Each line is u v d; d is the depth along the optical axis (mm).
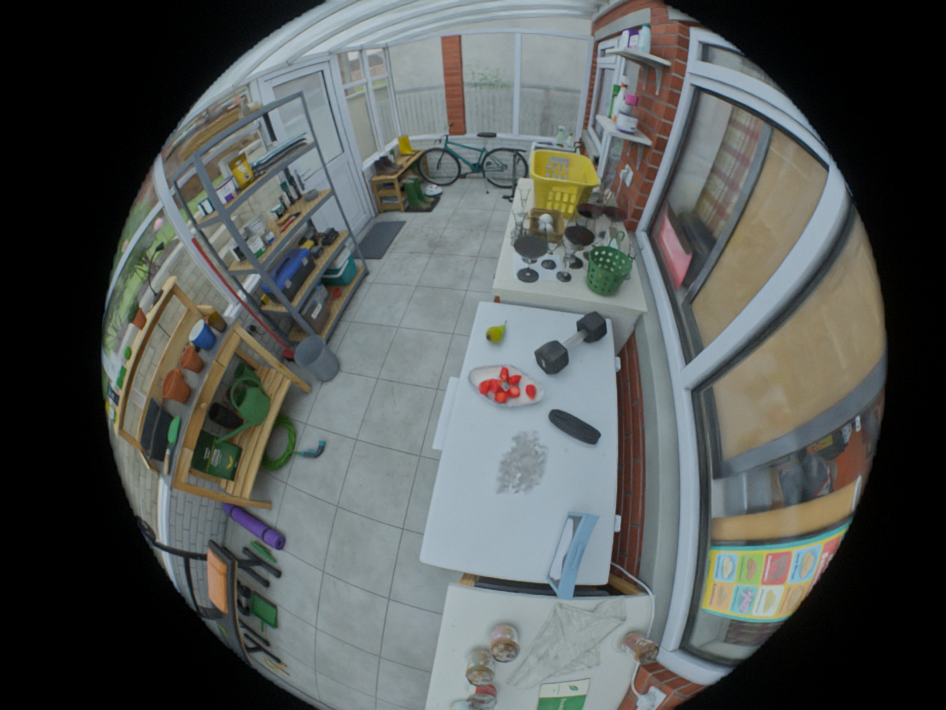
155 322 683
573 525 565
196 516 895
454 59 1927
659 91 652
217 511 1110
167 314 1421
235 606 609
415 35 1619
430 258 2437
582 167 1270
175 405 757
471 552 603
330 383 1782
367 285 2278
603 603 477
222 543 1063
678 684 180
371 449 1553
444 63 1974
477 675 320
